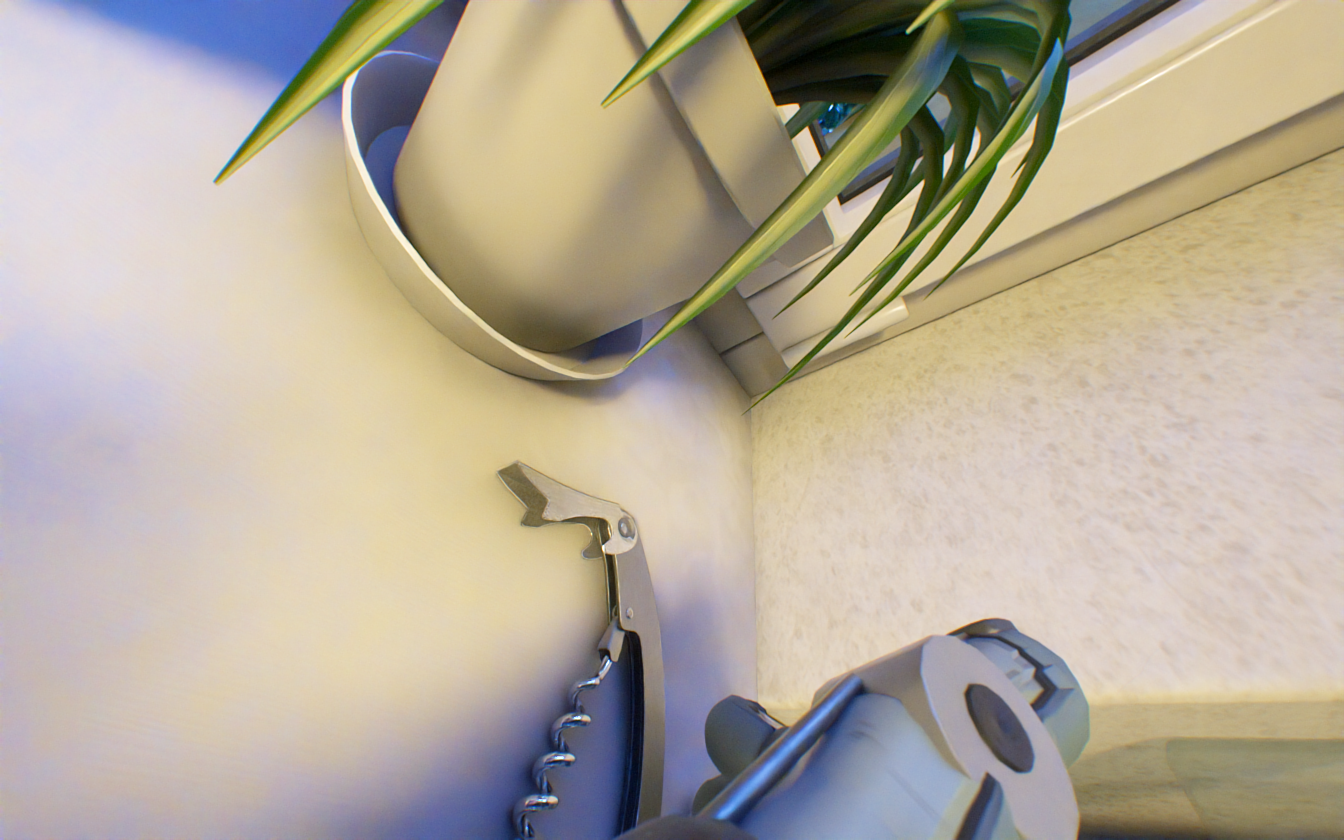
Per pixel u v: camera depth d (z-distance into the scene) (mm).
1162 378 196
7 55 78
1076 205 227
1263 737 147
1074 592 166
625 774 129
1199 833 268
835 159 71
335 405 101
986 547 194
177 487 75
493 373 144
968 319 291
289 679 78
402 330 122
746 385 369
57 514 64
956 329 291
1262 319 188
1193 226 237
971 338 278
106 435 71
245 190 102
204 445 80
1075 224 252
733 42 72
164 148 92
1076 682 52
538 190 102
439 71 111
